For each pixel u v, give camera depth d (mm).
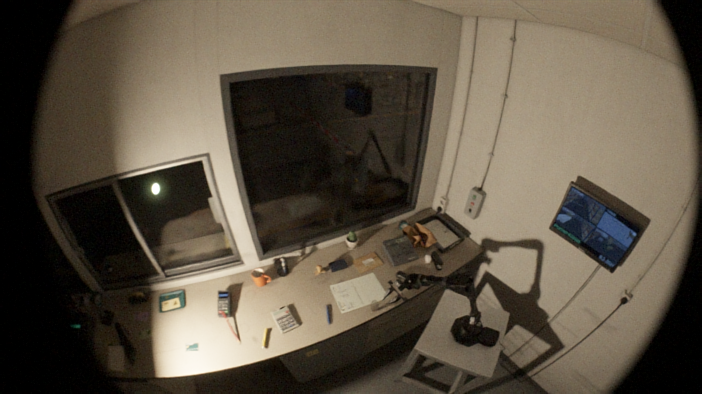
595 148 869
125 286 922
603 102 782
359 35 1142
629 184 706
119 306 824
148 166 854
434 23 1328
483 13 1166
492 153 1490
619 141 738
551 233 1161
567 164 1034
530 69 1116
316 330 1085
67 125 500
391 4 1141
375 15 1130
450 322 1183
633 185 684
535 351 1209
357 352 1416
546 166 1156
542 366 1122
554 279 1136
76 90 488
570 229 964
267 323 1078
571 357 913
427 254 1630
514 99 1262
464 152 1705
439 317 1220
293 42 998
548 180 1155
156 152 849
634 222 625
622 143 724
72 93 476
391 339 1701
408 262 1563
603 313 779
